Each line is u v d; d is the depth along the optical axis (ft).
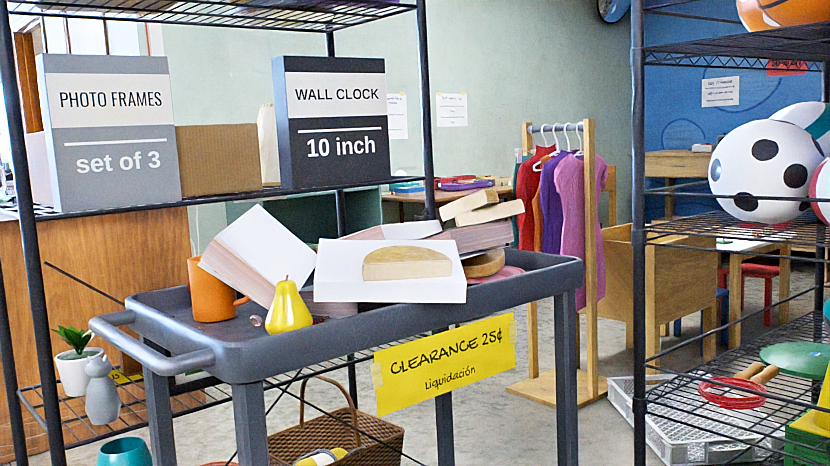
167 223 9.281
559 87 17.552
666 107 19.325
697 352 10.968
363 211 12.804
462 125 15.532
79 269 8.628
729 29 17.720
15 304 8.209
